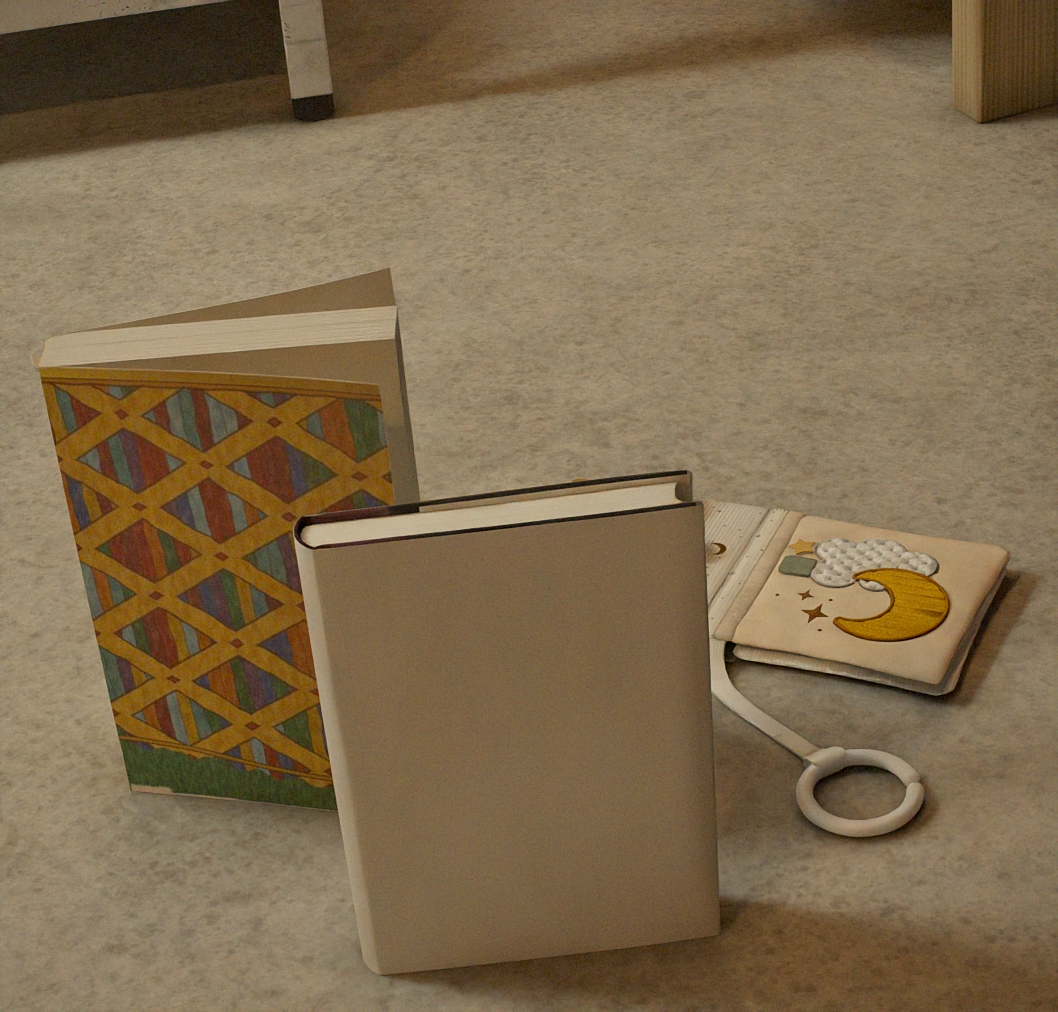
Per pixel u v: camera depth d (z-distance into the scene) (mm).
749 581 1154
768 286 1460
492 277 1501
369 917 940
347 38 1902
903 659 1087
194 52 1907
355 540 852
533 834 922
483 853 925
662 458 1293
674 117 1704
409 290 1494
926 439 1288
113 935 990
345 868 1018
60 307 1517
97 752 1103
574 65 1808
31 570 1246
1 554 1262
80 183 1692
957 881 977
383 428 930
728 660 1126
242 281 1526
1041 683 1090
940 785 1033
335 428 936
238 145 1726
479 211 1589
